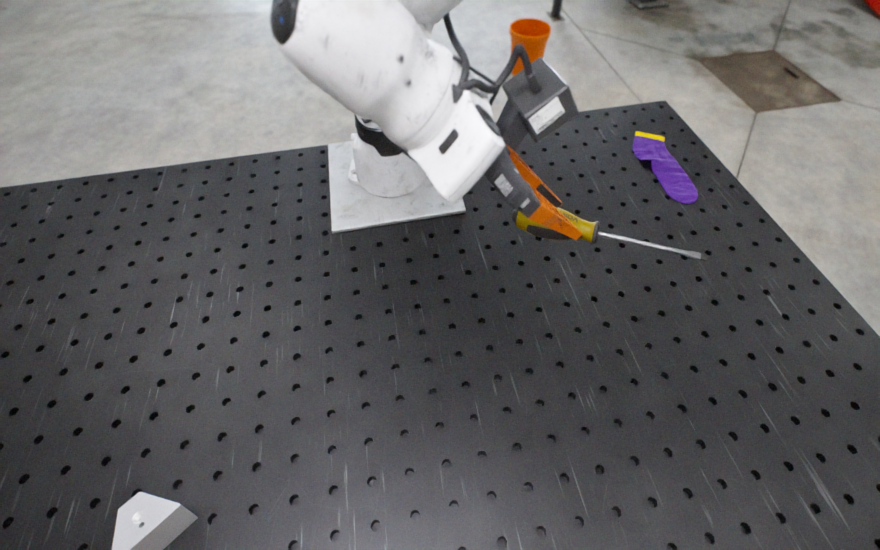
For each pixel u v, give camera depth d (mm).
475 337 745
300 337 745
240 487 602
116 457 626
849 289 1906
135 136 2584
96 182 988
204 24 3496
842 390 688
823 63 3117
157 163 2431
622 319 767
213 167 1021
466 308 781
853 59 3152
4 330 754
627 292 803
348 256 855
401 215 909
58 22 3518
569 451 631
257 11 3646
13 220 915
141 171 1012
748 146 2527
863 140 2563
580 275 834
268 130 2621
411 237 886
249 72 3037
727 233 893
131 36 3369
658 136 1091
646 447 635
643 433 647
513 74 2991
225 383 695
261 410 668
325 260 849
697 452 631
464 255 857
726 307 783
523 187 422
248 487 602
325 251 866
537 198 442
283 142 2549
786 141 2557
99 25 3485
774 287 810
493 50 3233
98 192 968
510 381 697
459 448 634
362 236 888
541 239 883
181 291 804
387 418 661
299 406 672
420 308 796
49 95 2857
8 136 2584
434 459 625
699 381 697
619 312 776
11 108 2764
